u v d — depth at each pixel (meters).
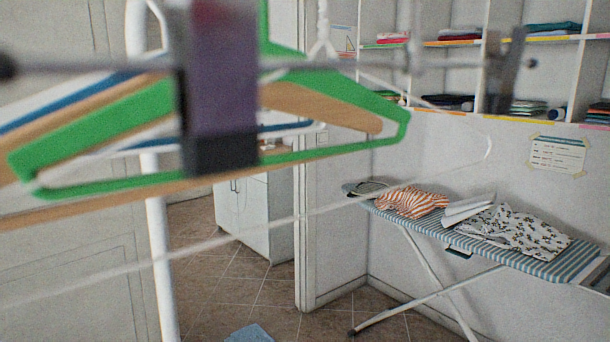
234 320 2.391
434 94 2.013
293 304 2.548
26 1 1.192
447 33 1.720
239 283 2.792
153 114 0.228
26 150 0.197
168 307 0.551
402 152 2.354
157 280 0.539
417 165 2.286
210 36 0.100
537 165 1.775
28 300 0.152
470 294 2.163
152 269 1.671
